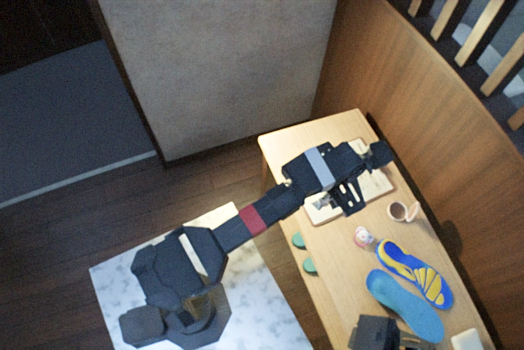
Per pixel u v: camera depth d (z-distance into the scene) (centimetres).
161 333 72.0
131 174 159.9
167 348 75.0
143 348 74.7
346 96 125.9
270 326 78.7
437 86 77.3
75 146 167.5
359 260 85.9
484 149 68.6
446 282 82.8
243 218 45.1
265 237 146.2
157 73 107.8
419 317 77.8
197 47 104.8
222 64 116.1
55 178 157.5
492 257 74.5
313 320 128.9
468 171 75.9
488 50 106.3
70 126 174.2
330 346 123.8
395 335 41.4
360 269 84.7
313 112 163.3
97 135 171.2
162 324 73.1
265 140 104.1
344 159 46.2
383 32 90.2
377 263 85.6
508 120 60.8
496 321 76.9
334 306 80.9
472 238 80.6
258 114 152.2
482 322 77.2
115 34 87.8
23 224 144.3
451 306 79.5
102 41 211.5
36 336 119.4
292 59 127.3
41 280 131.7
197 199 154.3
